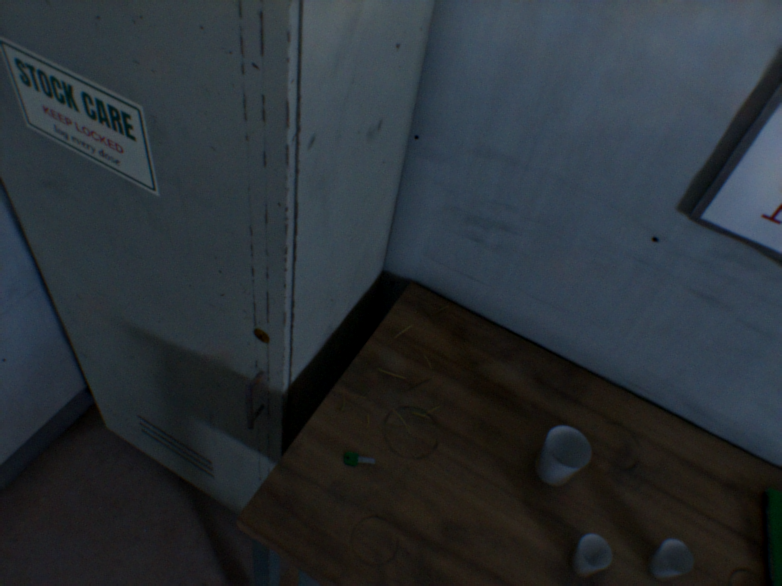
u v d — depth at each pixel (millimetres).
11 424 1690
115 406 1654
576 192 969
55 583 1643
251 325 1002
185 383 1303
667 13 754
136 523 1767
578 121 896
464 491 1003
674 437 1119
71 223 1095
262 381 1112
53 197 1067
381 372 1130
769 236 844
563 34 831
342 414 1065
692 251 934
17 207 1168
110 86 791
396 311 1228
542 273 1106
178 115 759
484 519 978
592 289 1073
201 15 639
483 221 1098
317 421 1050
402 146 1053
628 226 962
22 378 1646
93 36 746
